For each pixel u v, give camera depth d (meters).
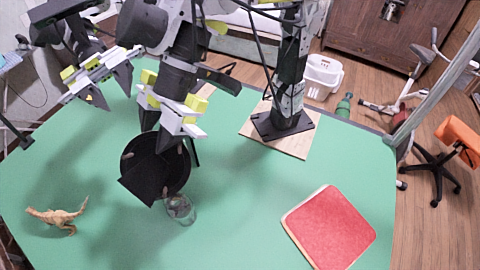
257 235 0.485
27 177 0.551
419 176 1.499
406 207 1.328
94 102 0.344
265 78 2.311
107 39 1.577
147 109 0.337
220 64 2.488
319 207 0.523
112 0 0.371
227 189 0.564
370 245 0.459
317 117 0.742
